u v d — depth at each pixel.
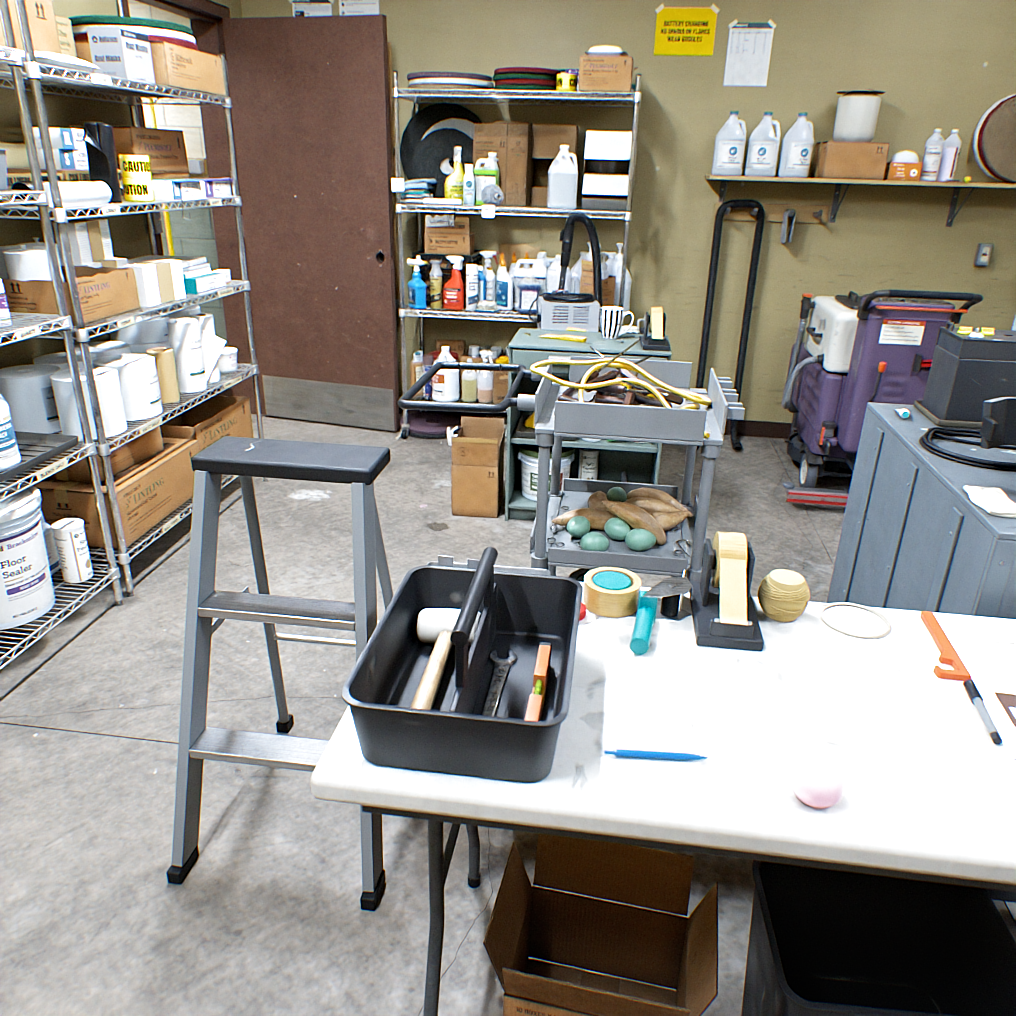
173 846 1.760
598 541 2.020
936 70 4.024
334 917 1.702
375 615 1.692
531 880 1.803
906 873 1.009
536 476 3.578
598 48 3.835
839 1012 1.142
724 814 0.999
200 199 3.152
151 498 3.021
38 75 2.253
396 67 4.347
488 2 4.170
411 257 4.732
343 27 3.976
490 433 3.780
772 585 1.411
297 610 1.672
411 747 1.033
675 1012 1.217
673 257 4.536
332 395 4.778
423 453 4.435
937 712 1.201
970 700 1.231
